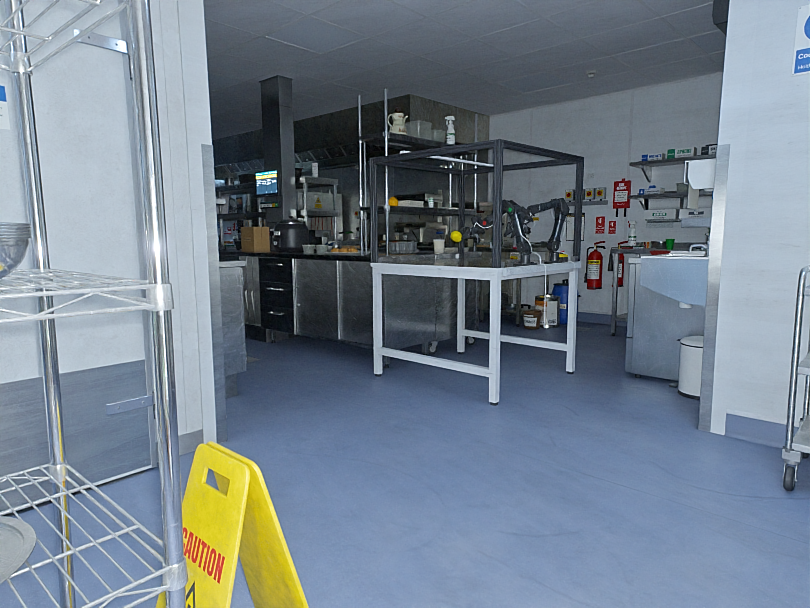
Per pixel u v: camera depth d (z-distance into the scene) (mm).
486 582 1683
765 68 2638
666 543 1897
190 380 2681
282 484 2345
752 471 2467
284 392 3710
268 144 5548
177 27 2507
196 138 2597
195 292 2663
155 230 721
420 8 3790
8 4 1015
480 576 1712
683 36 4408
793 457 2266
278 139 5427
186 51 2533
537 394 3628
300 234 5183
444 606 1578
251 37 4331
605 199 6270
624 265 6194
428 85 5712
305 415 3233
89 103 2198
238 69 5153
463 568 1752
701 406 2959
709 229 5153
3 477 1077
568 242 6619
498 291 3309
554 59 4915
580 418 3157
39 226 1069
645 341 3944
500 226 3251
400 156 3725
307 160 9525
